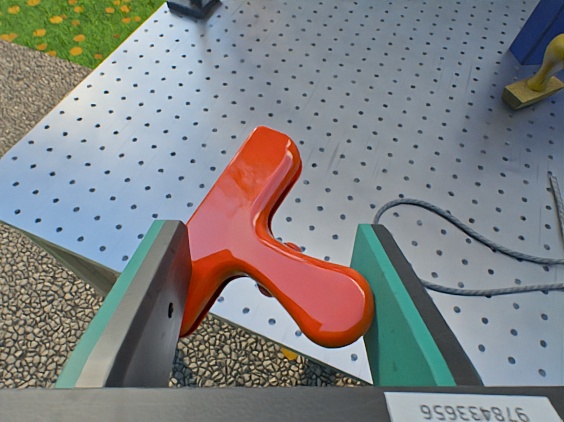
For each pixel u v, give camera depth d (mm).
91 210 366
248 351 977
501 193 403
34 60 1523
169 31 517
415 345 65
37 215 360
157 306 74
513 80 495
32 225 354
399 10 569
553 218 385
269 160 116
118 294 72
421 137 435
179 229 98
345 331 85
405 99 467
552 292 342
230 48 504
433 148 427
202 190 383
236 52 500
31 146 403
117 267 336
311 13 555
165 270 82
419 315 70
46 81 1463
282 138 117
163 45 501
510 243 367
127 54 488
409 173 407
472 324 324
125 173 390
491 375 303
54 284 1047
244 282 334
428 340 64
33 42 1583
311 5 565
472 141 435
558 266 356
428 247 361
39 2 1731
